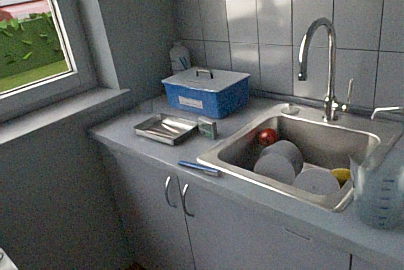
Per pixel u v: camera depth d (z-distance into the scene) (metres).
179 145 1.179
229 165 1.020
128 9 1.460
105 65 1.515
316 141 1.215
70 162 1.419
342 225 0.750
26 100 1.374
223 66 1.562
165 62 1.669
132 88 1.562
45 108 1.434
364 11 1.067
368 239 0.706
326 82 1.251
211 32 1.528
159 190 1.257
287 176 1.041
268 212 0.849
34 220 1.361
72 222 1.488
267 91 1.456
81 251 1.554
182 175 1.050
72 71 1.523
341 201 0.814
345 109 1.131
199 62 1.657
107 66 1.506
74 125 1.396
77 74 1.505
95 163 1.507
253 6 1.329
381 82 1.119
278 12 1.267
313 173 1.011
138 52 1.543
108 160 1.460
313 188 0.991
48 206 1.391
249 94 1.513
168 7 1.610
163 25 1.612
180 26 1.645
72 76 1.490
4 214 1.272
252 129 1.213
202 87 1.312
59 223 1.444
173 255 1.404
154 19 1.567
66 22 1.422
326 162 1.216
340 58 1.179
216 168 0.978
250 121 1.271
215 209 1.057
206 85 1.326
